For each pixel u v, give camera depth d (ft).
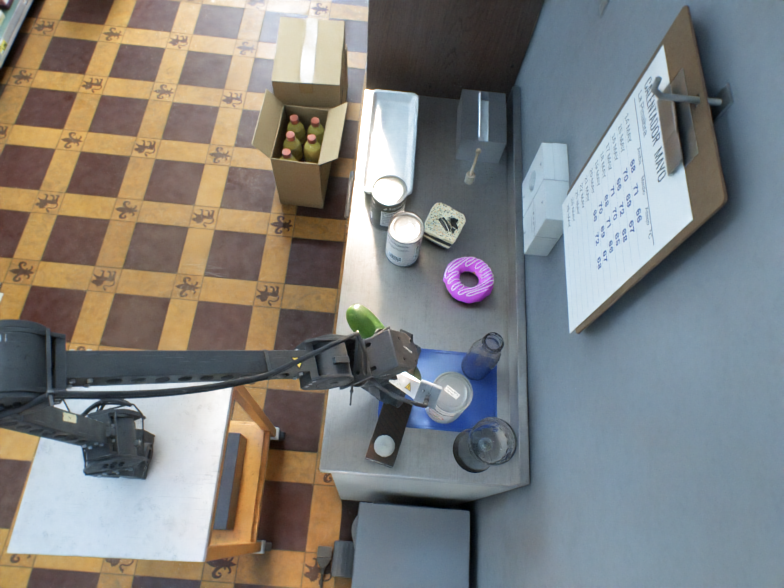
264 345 6.391
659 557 1.728
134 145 7.367
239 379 2.272
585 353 2.477
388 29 4.063
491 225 3.966
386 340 2.715
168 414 3.584
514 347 3.464
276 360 2.462
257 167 7.356
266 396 6.161
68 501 3.343
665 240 1.715
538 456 3.001
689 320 1.684
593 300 2.235
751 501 1.348
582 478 2.381
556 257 3.009
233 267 6.756
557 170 2.935
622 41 2.388
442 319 3.653
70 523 3.296
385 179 3.642
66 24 8.129
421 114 4.328
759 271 1.395
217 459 3.494
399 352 2.708
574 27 3.067
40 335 1.905
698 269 1.662
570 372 2.640
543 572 2.755
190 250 6.810
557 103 3.254
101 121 7.485
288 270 6.789
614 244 2.085
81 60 7.881
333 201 7.224
